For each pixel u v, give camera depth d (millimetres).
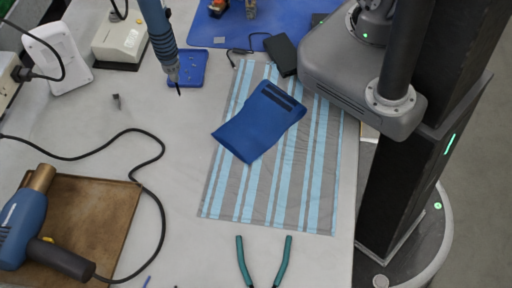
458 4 705
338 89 893
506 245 1737
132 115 1010
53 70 994
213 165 927
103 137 981
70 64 1004
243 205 874
